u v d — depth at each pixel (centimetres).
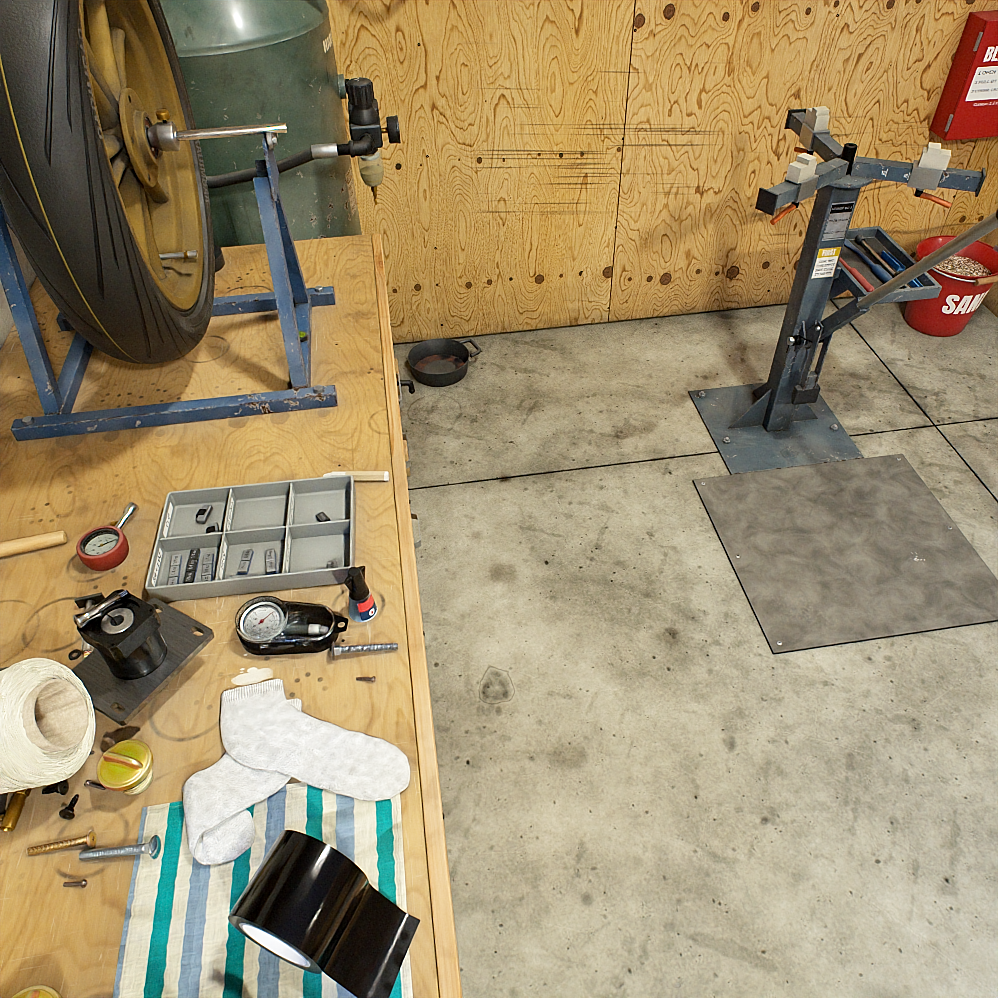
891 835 166.5
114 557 103.5
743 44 238.6
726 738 182.3
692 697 189.8
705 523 228.7
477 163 250.8
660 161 259.6
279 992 70.2
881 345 287.7
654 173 262.0
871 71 250.0
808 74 247.6
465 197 257.8
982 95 250.7
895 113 260.7
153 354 109.3
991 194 287.1
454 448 252.8
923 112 261.9
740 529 225.8
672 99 246.5
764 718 185.6
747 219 278.9
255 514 110.7
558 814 170.7
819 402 264.5
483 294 283.2
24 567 105.1
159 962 72.1
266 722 87.0
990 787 173.3
